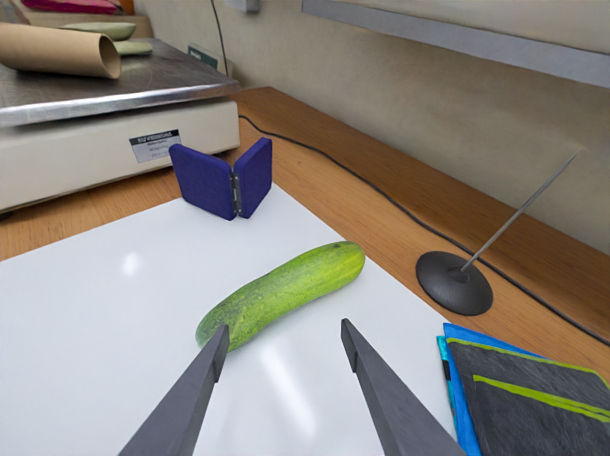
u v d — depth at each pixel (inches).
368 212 13.93
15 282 8.76
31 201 10.49
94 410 6.58
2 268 9.07
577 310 10.79
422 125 19.17
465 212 15.02
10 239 10.02
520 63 10.00
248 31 28.69
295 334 8.61
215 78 13.40
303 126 21.22
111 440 6.21
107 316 8.30
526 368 8.22
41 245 9.99
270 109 23.08
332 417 7.07
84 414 6.50
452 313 9.97
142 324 8.25
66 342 7.62
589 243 15.05
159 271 9.73
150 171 14.28
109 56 11.67
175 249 10.56
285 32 24.91
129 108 10.82
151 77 12.34
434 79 17.29
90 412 6.54
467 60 15.56
